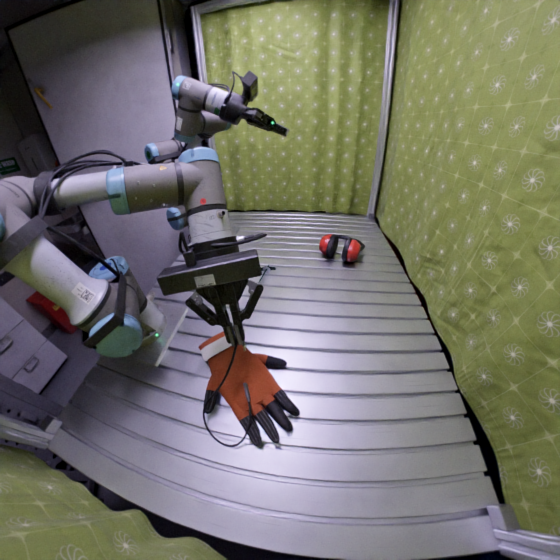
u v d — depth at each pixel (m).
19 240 0.146
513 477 0.157
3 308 0.703
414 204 0.605
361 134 0.804
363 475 0.227
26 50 0.443
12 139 0.854
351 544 0.156
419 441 0.252
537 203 0.185
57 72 0.544
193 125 0.432
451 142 0.364
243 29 0.576
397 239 0.757
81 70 0.574
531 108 0.166
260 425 0.297
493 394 0.233
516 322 0.213
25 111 0.809
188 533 0.495
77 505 0.143
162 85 0.716
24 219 0.155
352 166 0.898
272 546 0.161
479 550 0.118
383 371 0.374
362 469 0.234
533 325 0.182
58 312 1.200
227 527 0.178
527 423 0.169
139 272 1.365
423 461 0.226
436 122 0.420
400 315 0.488
